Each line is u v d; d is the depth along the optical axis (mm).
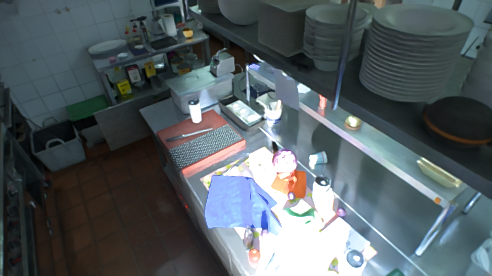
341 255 1457
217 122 2274
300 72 1129
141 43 3176
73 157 3178
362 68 947
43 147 3326
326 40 1021
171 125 2348
